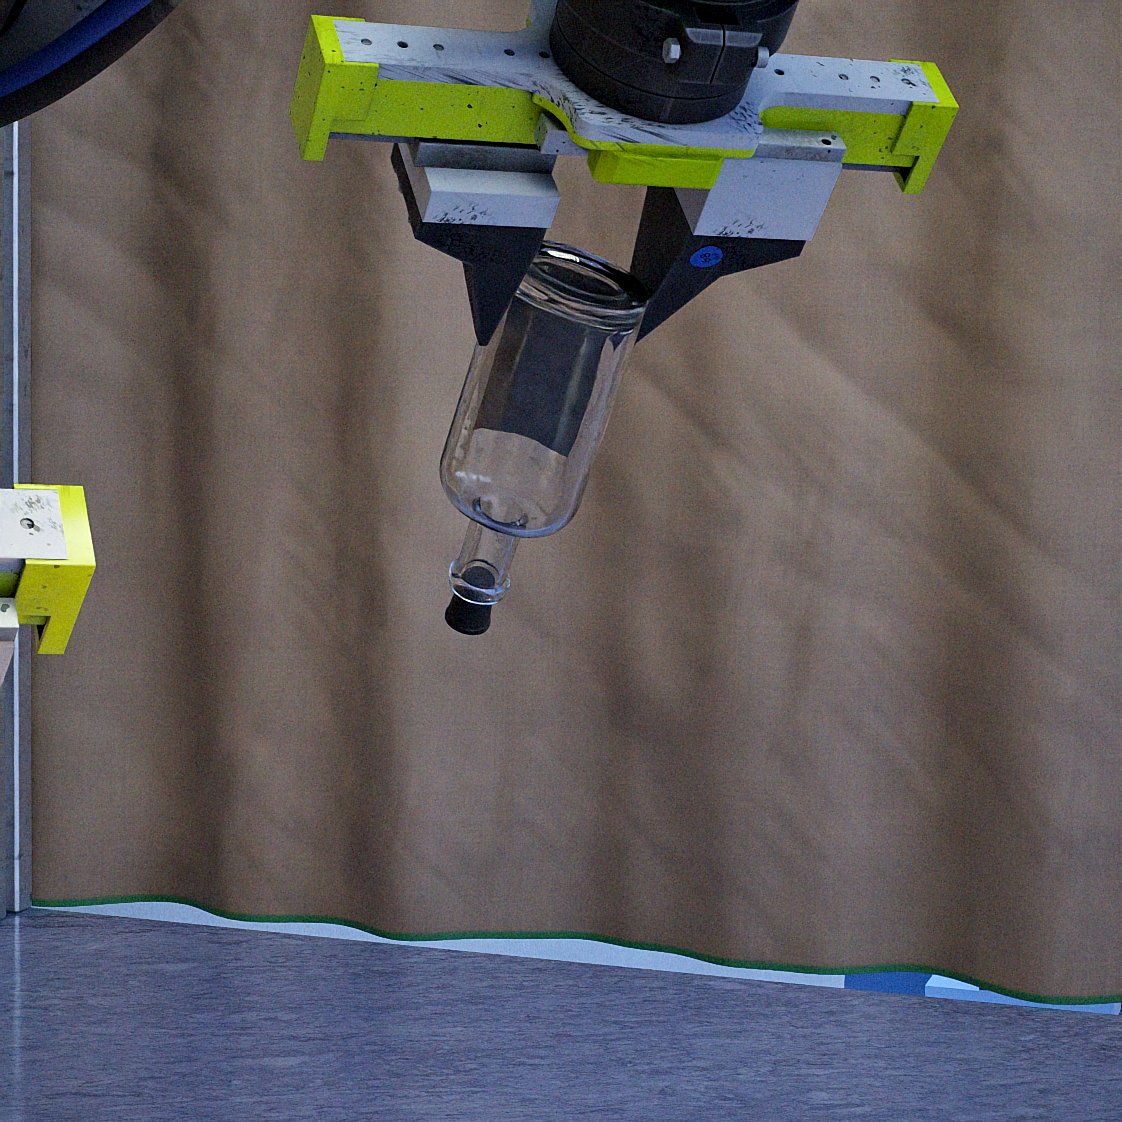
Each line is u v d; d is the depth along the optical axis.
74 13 0.409
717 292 1.142
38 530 0.529
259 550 1.223
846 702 1.147
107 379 1.249
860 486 1.140
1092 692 1.102
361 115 0.678
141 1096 0.958
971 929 1.140
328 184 1.199
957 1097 0.975
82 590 0.534
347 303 1.198
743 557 1.148
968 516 1.124
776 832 1.156
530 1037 1.046
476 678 1.203
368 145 1.183
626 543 1.178
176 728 1.263
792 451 1.141
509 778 1.207
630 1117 0.943
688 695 1.170
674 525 1.166
